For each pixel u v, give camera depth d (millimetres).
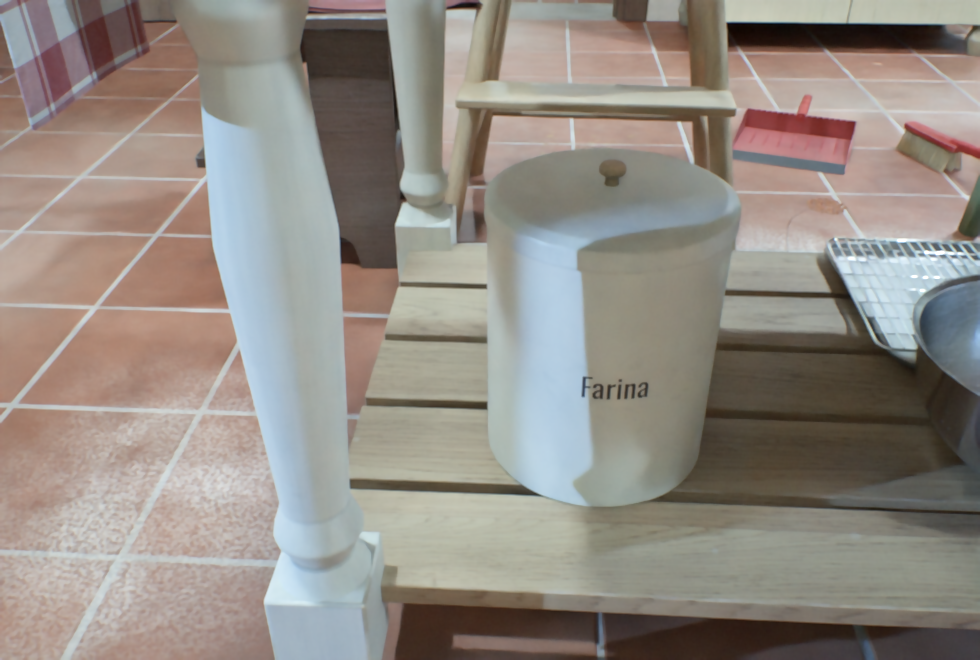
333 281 507
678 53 2642
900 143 1973
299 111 453
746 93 2318
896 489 767
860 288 1016
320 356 521
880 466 792
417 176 1107
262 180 455
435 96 1055
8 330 1349
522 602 679
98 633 877
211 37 418
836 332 979
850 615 665
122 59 476
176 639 871
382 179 1427
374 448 813
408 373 913
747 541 715
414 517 738
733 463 795
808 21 2564
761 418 866
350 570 629
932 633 876
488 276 721
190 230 1639
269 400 534
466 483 776
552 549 708
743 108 2219
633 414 694
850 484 772
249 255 474
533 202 671
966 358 849
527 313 673
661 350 667
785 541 716
